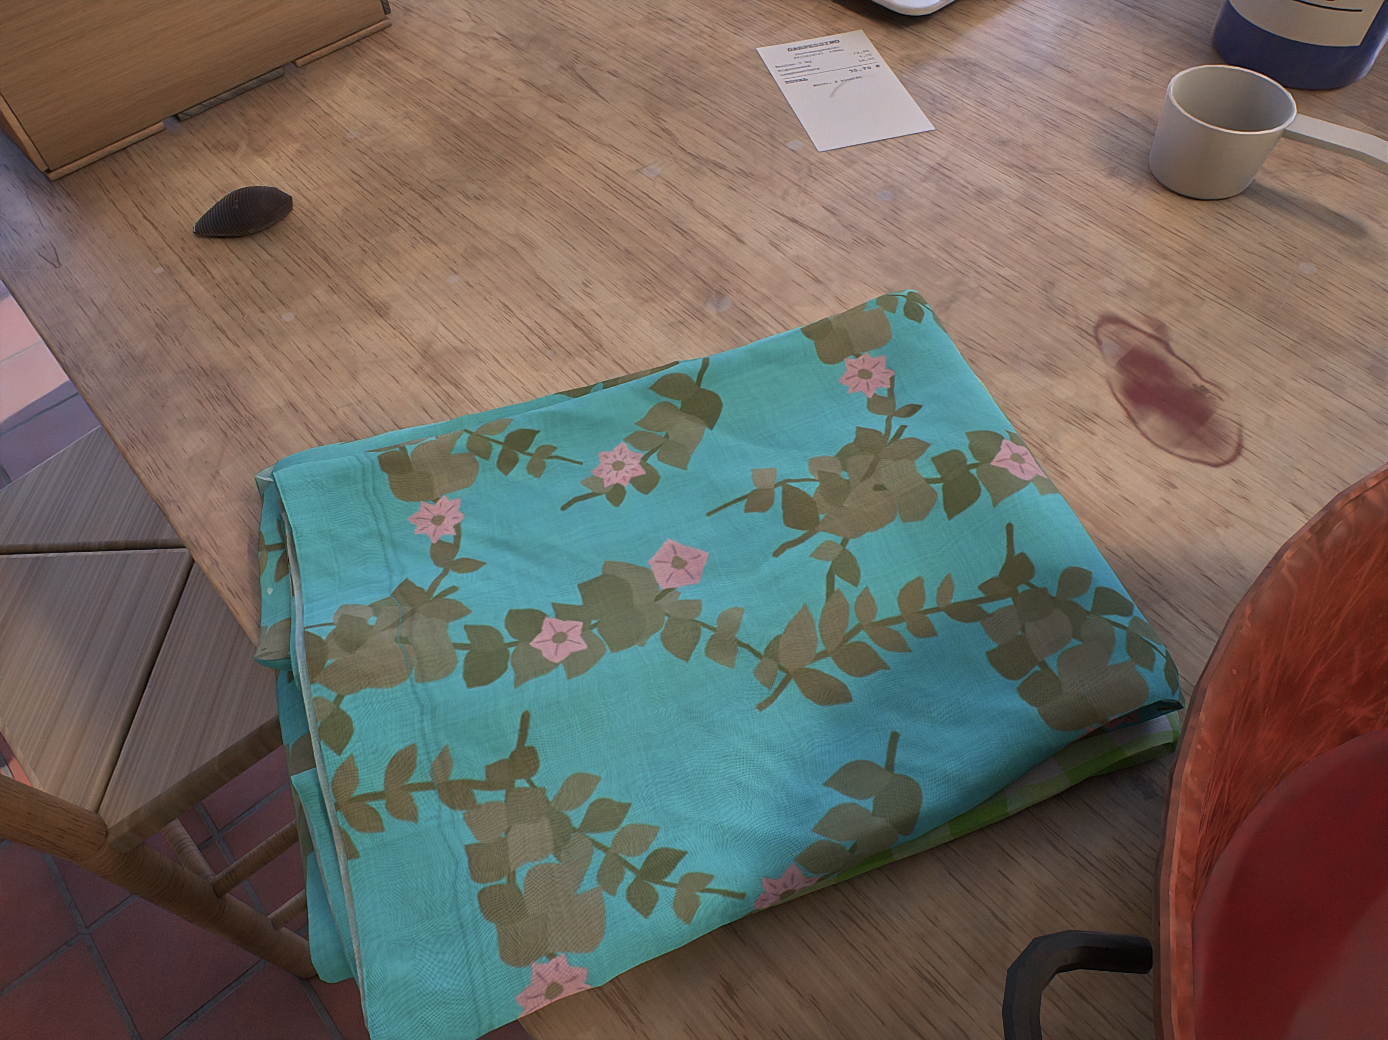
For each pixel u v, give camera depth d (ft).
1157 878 0.646
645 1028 1.006
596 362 1.560
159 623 2.472
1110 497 1.380
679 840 1.056
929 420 1.327
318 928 1.075
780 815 1.066
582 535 1.291
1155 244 1.691
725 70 2.043
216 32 1.930
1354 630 0.938
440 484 1.351
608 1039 1.001
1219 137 1.639
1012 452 1.261
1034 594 1.149
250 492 1.426
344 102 2.012
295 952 3.136
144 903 3.493
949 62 2.040
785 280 1.660
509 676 1.145
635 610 1.213
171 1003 3.299
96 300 1.679
